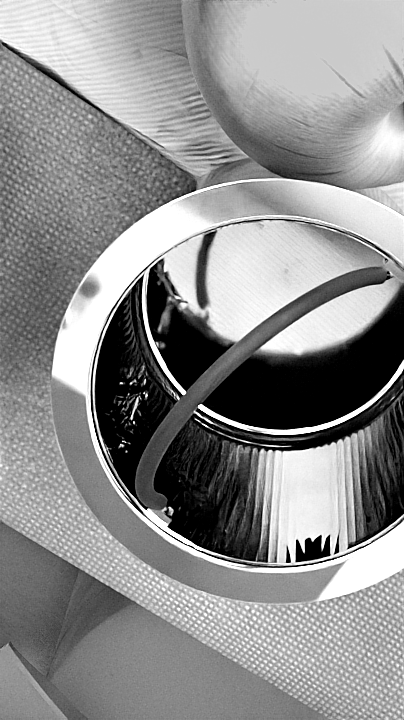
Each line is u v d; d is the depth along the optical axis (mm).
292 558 315
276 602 315
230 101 299
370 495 330
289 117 292
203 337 371
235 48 291
